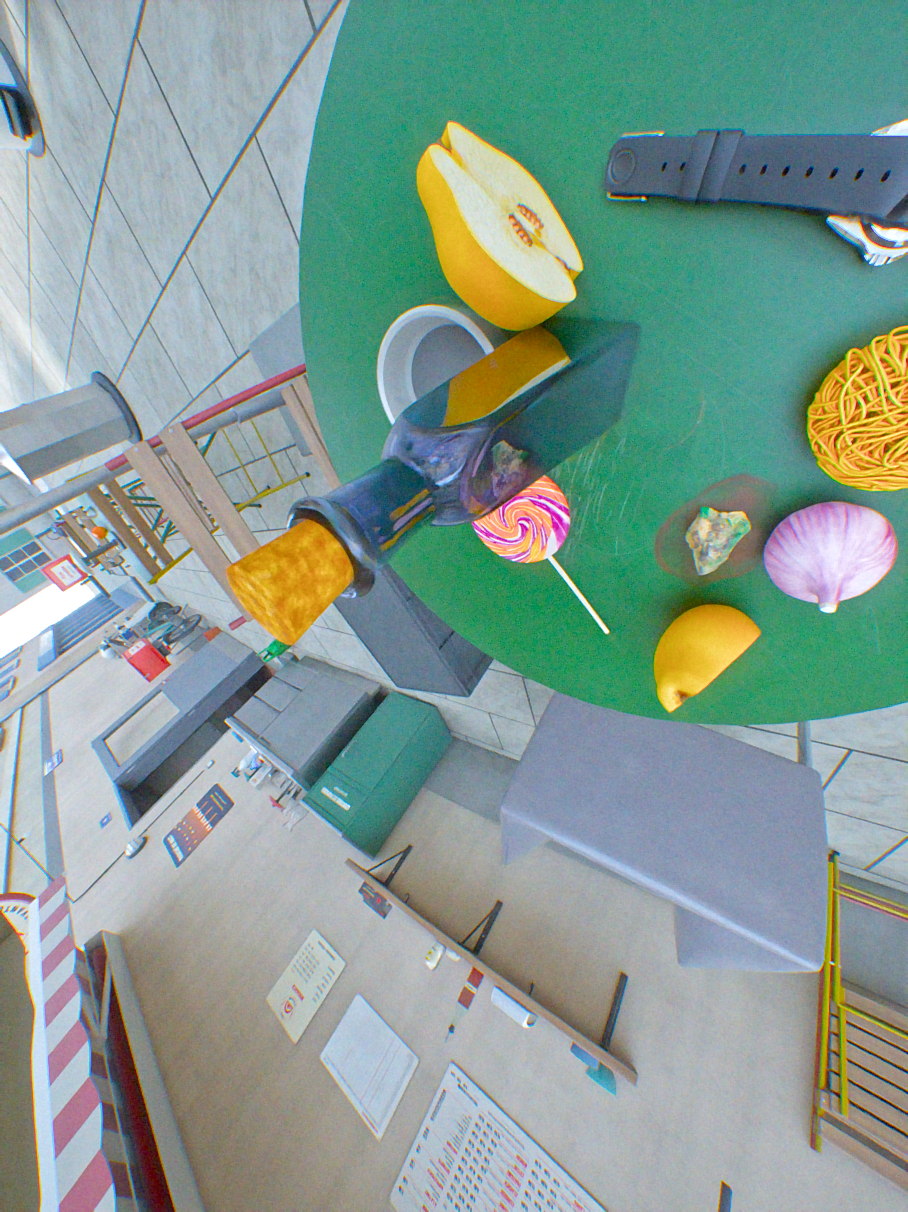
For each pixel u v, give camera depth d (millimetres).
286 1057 1433
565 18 121
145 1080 1398
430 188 133
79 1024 1187
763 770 782
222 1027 1584
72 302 1777
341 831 1892
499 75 143
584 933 1510
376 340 277
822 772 1091
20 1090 690
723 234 142
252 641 4356
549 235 160
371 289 250
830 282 133
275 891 2105
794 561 183
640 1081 1093
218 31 654
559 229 166
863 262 124
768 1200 816
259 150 798
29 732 5194
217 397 1612
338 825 1931
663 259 160
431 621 1128
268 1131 1244
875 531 157
